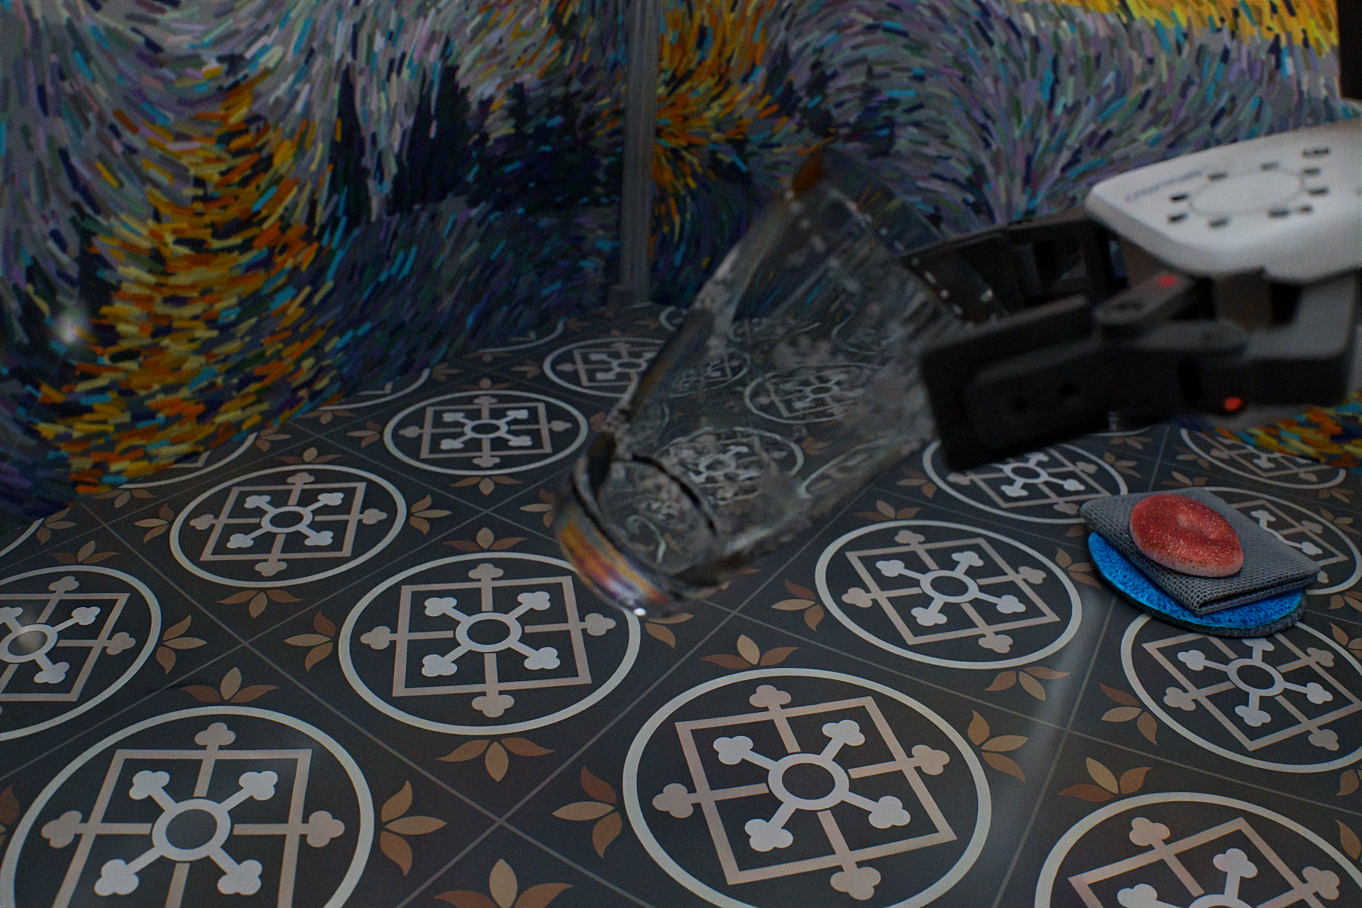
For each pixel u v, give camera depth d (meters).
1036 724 0.503
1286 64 0.802
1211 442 0.931
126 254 0.617
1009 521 0.739
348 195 0.812
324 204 0.789
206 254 0.687
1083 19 0.889
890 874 0.396
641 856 0.396
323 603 0.552
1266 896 0.374
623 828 0.411
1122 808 0.438
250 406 0.764
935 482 0.799
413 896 0.354
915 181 1.033
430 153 0.891
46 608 0.489
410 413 0.848
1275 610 0.601
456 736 0.457
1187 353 0.175
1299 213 0.188
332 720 0.452
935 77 0.985
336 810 0.393
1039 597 0.633
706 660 0.544
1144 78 0.877
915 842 0.416
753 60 1.084
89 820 0.348
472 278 0.993
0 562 0.524
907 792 0.449
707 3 1.090
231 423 0.748
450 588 0.587
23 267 0.538
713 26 1.096
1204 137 0.866
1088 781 0.458
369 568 0.597
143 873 0.328
